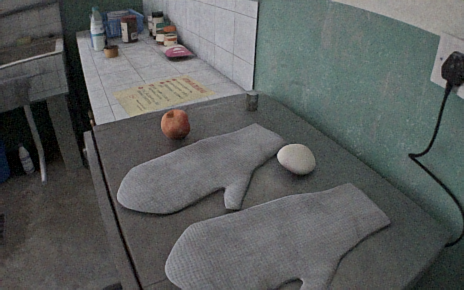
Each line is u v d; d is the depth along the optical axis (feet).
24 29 5.379
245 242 1.349
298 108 2.638
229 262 1.253
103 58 4.293
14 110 6.146
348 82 2.046
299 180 1.773
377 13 1.651
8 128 6.254
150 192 1.596
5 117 6.089
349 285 1.175
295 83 2.585
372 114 1.924
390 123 1.804
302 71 2.461
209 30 3.761
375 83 1.834
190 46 4.468
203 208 1.566
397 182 1.849
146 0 6.111
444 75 1.190
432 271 1.647
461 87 1.188
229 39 3.367
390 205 1.588
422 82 1.511
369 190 1.700
